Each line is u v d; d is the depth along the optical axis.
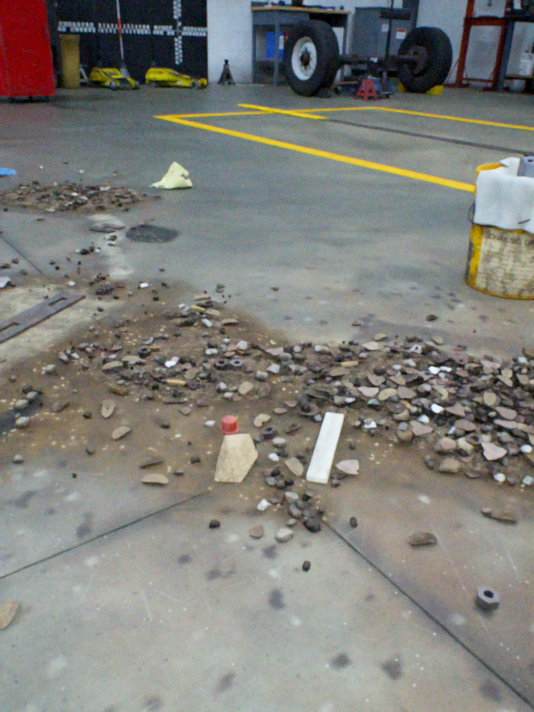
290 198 2.368
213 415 0.987
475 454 0.900
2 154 3.043
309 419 0.984
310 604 0.661
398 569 0.709
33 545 0.726
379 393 1.012
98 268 1.595
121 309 1.360
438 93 7.629
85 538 0.738
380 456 0.901
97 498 0.803
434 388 1.012
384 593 0.677
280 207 2.236
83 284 1.488
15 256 1.661
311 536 0.752
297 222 2.057
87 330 1.257
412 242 1.886
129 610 0.647
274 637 0.623
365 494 0.825
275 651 0.609
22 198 2.198
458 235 1.971
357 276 1.597
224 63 8.334
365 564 0.714
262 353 1.185
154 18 7.570
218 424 0.964
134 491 0.817
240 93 6.941
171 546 0.731
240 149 3.393
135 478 0.841
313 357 1.161
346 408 0.998
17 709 0.549
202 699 0.563
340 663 0.599
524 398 1.001
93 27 7.210
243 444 0.857
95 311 1.345
